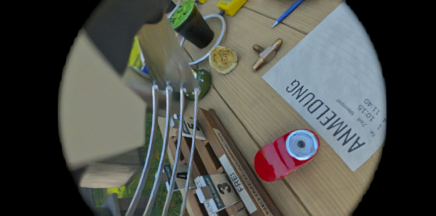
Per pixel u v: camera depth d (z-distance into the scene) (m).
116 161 1.395
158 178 0.102
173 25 0.332
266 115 0.251
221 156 0.231
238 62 0.322
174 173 0.104
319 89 0.214
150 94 0.293
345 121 0.183
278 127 0.234
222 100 0.317
